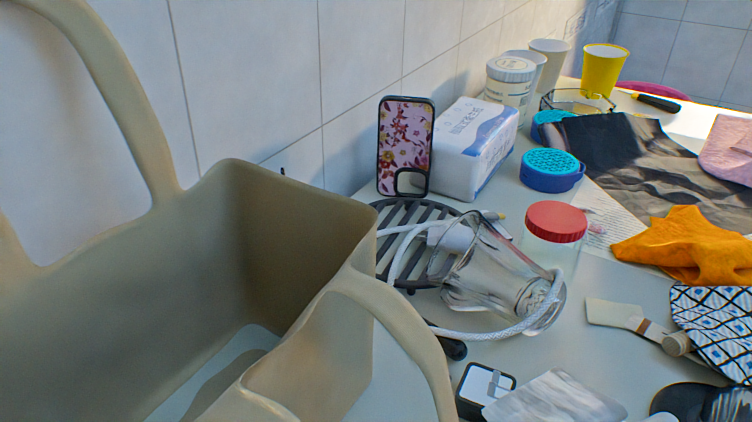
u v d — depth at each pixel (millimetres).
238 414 290
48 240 453
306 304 545
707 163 894
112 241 411
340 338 460
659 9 2042
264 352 568
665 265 669
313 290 529
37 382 397
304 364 420
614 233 747
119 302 437
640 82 2097
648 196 822
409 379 545
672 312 619
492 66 941
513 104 952
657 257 667
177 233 458
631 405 527
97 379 455
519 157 914
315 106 697
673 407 515
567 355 574
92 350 433
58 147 435
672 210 780
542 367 560
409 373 551
